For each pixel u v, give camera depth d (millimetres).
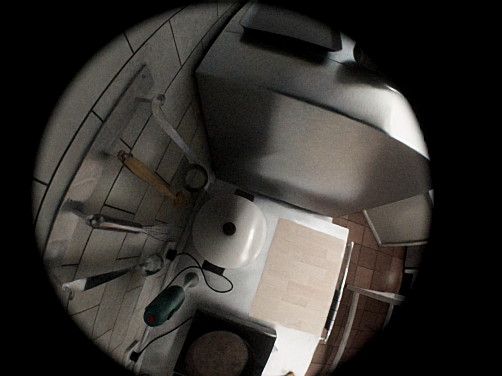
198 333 633
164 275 685
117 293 370
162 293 445
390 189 492
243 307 726
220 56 360
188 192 640
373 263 1559
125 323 449
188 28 286
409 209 1173
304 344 686
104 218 210
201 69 350
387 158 382
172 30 250
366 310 1454
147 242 450
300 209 1012
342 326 1424
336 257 774
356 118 325
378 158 396
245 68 351
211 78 355
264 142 516
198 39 335
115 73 192
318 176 591
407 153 336
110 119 210
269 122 428
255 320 713
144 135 298
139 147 297
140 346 627
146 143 312
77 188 196
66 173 179
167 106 333
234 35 381
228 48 368
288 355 675
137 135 281
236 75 346
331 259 772
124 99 219
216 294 738
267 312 719
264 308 723
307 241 791
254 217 603
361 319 1433
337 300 746
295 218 819
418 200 1070
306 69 354
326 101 333
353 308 1279
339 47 355
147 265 403
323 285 745
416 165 352
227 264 573
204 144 632
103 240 280
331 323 719
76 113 165
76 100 158
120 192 288
